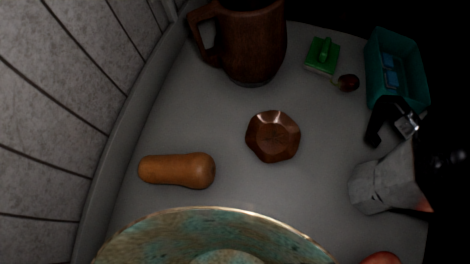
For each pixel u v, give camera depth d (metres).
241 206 0.327
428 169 0.146
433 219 0.976
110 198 0.327
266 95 0.396
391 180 0.197
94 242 0.289
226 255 0.297
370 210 0.277
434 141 0.154
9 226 0.141
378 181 0.236
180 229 0.215
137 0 0.291
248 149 0.361
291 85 0.400
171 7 0.368
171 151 0.372
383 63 0.385
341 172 0.330
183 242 0.244
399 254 0.262
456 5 0.673
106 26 0.250
